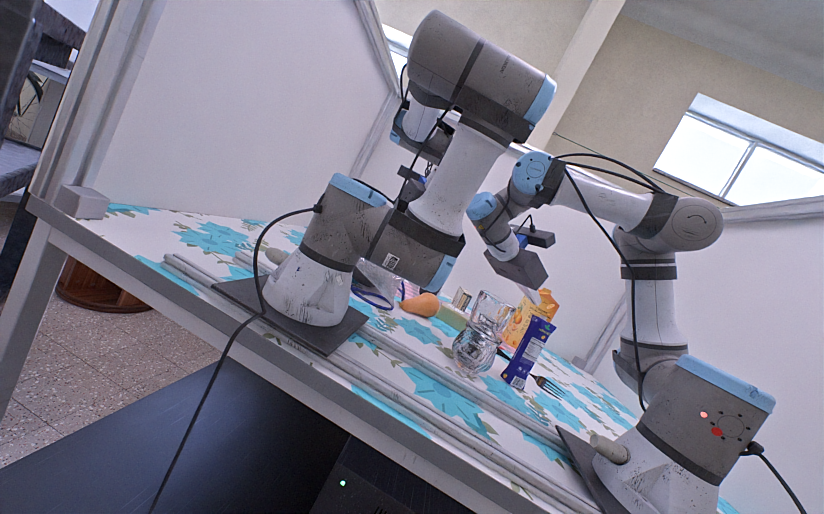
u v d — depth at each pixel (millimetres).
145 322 1372
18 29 496
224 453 771
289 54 704
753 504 573
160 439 728
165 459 694
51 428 831
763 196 1920
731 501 606
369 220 397
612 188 423
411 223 390
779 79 1735
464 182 371
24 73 538
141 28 408
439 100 385
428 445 340
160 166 558
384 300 762
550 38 1909
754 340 714
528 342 627
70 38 665
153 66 472
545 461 415
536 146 1283
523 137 347
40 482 558
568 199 439
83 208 412
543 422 536
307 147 948
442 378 483
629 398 971
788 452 564
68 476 585
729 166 1943
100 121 422
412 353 488
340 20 804
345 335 418
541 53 1920
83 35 722
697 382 358
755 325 728
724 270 882
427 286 423
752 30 1700
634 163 1860
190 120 567
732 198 1946
